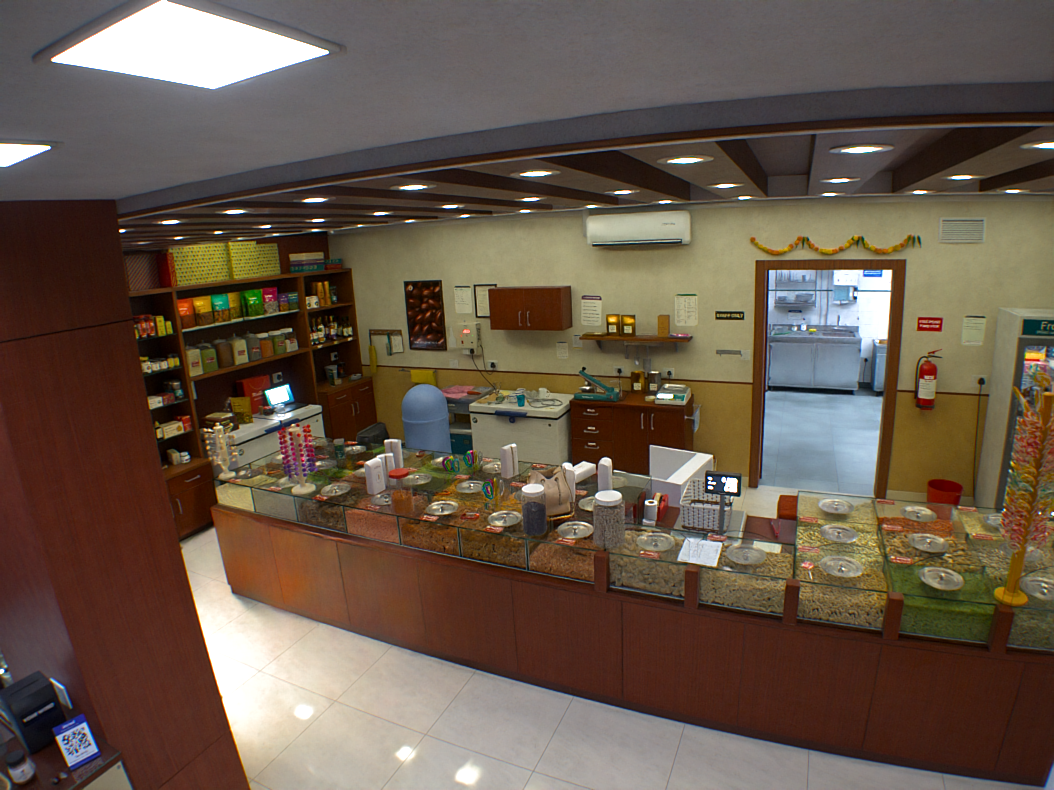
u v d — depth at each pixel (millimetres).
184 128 961
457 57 729
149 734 1912
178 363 4986
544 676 3114
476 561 3184
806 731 2575
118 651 1821
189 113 868
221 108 864
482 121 1134
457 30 632
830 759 2542
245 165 1420
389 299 6808
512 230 5997
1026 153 1217
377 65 736
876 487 5147
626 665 2885
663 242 5221
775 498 5342
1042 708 2122
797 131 994
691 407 5540
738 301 5277
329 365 7115
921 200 4477
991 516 2890
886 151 1258
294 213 2350
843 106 953
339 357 7268
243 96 813
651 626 2774
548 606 2989
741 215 5095
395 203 2243
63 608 1655
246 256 5777
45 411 1608
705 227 5243
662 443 5375
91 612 1740
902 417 4931
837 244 4836
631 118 1100
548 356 6163
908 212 4558
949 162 1559
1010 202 4232
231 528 3941
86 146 988
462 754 2728
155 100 773
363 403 7024
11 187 1278
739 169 1609
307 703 3075
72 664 1716
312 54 655
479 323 6369
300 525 3680
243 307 5749
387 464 3736
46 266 1587
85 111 770
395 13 569
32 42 501
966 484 4826
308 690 3176
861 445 6518
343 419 6717
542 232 5873
